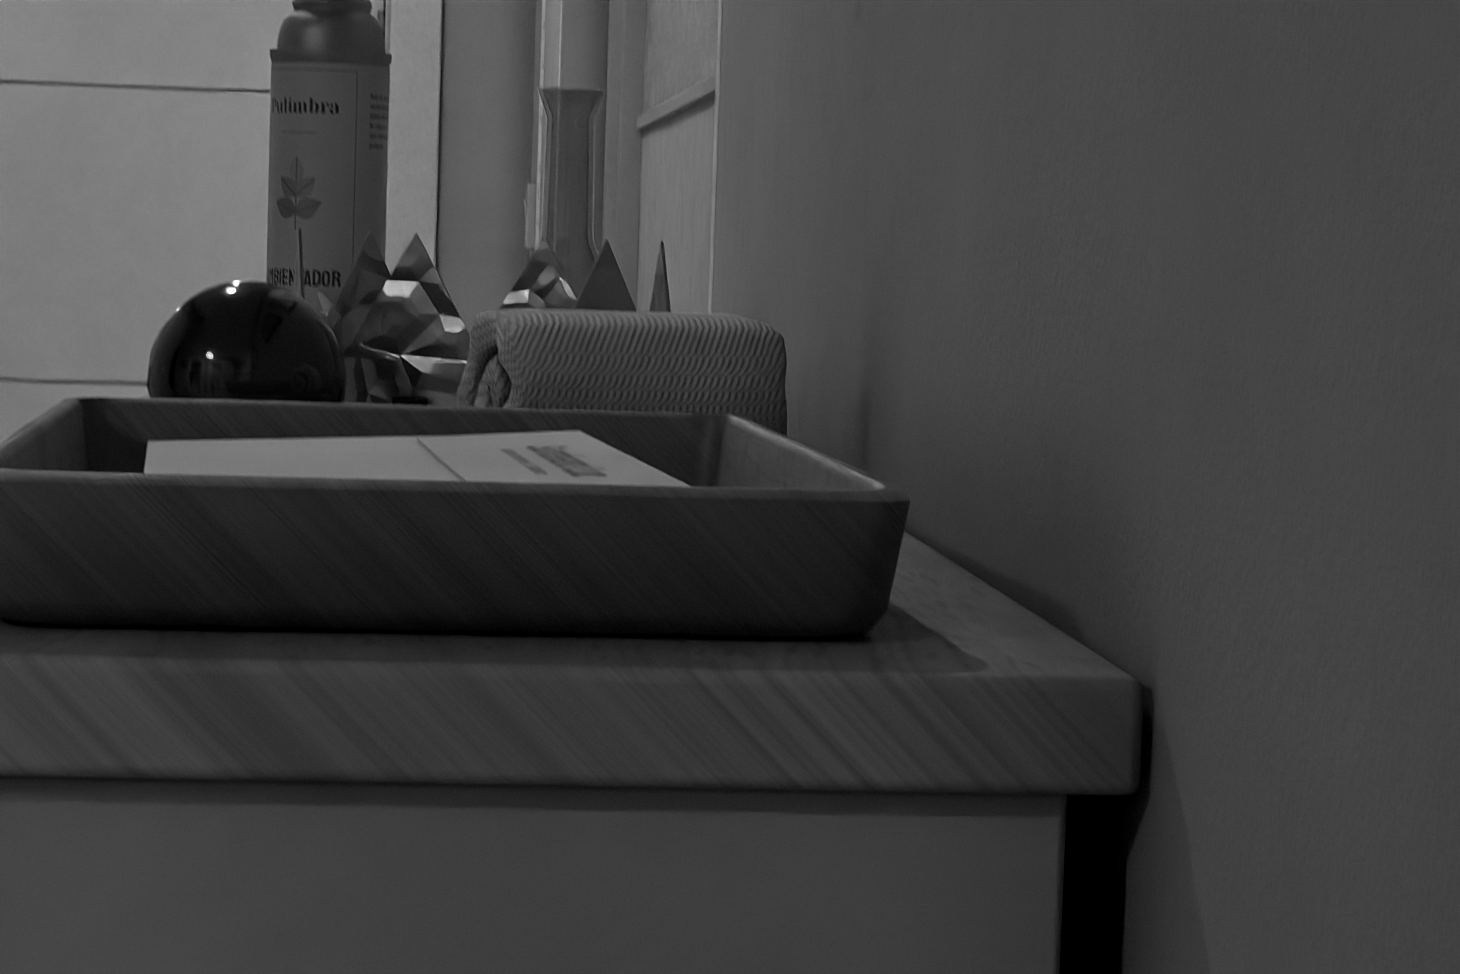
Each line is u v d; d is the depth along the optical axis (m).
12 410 4.362
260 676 0.562
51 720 0.559
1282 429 0.499
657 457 0.856
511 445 0.782
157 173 4.355
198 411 0.840
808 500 0.604
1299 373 0.490
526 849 0.577
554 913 0.579
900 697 0.574
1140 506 0.597
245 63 4.355
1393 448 0.442
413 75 4.345
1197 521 0.553
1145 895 0.584
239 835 0.572
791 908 0.583
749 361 0.925
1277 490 0.501
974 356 0.783
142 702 0.561
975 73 0.792
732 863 0.581
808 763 0.573
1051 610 0.679
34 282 4.351
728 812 0.580
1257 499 0.513
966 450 0.791
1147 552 0.590
